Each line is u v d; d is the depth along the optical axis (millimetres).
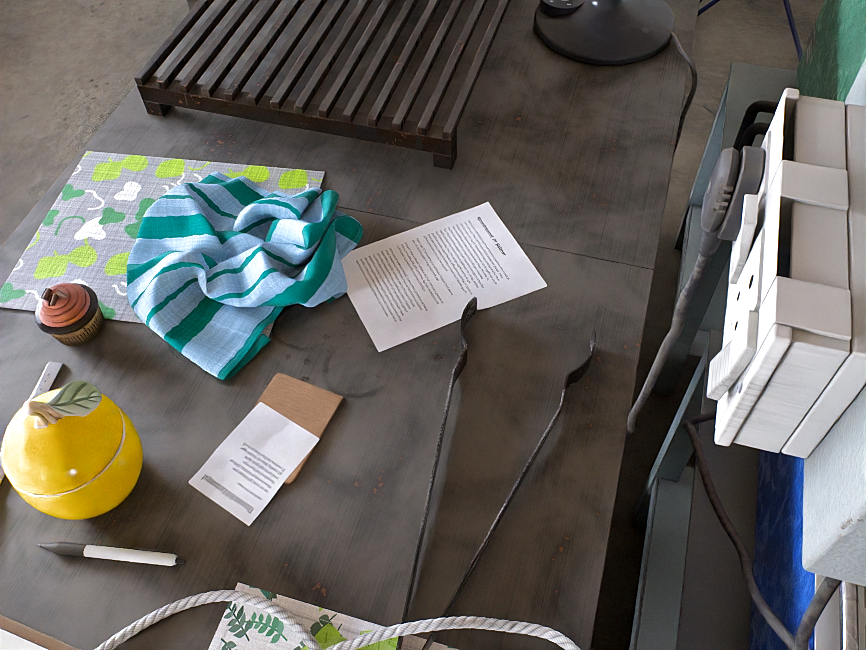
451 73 1025
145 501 738
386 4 1124
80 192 988
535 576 686
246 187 978
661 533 1304
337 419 786
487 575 688
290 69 1136
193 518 726
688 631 847
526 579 685
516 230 935
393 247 922
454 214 952
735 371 340
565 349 830
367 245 924
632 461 1625
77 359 837
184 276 860
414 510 726
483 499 731
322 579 689
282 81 1120
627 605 1450
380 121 987
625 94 1084
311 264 855
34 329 863
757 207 373
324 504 731
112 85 2432
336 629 662
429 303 870
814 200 345
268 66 1042
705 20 2566
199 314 862
